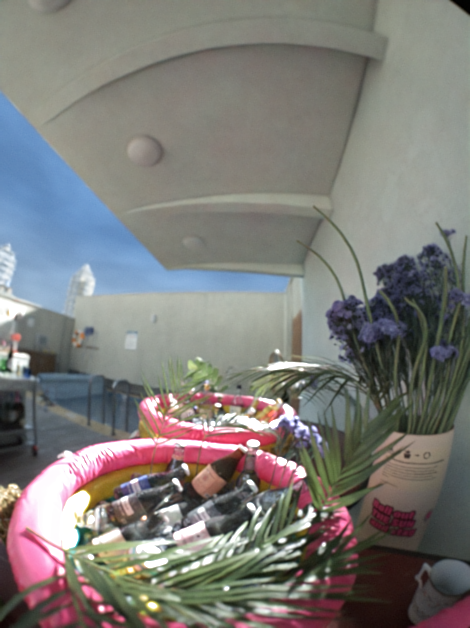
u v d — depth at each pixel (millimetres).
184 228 2283
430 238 479
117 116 848
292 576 96
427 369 417
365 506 323
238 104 835
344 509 201
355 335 435
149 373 5125
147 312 5538
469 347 209
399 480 263
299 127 942
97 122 852
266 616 54
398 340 321
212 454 482
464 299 190
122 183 1518
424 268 425
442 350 226
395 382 328
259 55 488
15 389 1103
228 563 122
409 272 530
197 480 388
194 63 552
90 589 57
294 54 445
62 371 5423
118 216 2002
